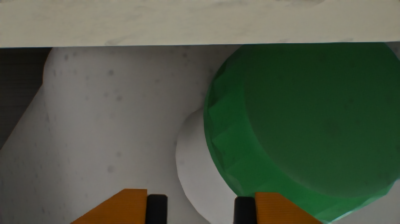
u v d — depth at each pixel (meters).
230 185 0.261
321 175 0.246
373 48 0.264
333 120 0.253
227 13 0.142
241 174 0.257
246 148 0.248
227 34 0.150
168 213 0.297
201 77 0.305
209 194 0.287
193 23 0.143
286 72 0.252
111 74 0.308
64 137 0.323
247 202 0.098
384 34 0.161
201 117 0.293
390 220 0.312
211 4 0.138
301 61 0.255
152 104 0.304
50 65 0.327
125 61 0.308
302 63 0.255
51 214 0.361
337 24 0.153
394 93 0.262
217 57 0.309
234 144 0.254
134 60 0.308
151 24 0.141
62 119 0.322
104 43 0.145
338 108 0.254
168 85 0.305
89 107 0.309
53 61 0.324
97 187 0.306
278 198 0.098
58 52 0.321
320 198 0.248
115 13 0.136
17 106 0.534
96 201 0.307
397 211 0.314
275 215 0.094
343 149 0.251
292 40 0.157
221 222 0.293
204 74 0.306
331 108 0.254
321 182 0.246
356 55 0.261
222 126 0.256
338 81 0.257
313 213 0.255
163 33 0.145
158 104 0.304
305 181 0.245
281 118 0.247
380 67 0.263
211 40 0.151
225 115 0.256
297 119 0.249
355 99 0.257
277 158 0.244
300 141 0.247
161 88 0.305
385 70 0.263
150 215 0.096
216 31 0.148
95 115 0.308
